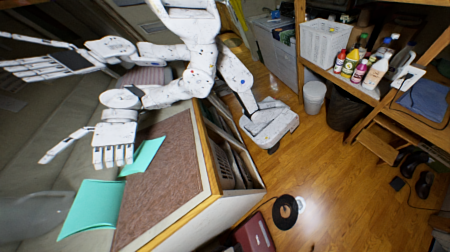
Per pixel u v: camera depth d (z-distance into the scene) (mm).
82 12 1086
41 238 333
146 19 1480
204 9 330
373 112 770
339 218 955
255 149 1366
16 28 591
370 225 921
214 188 395
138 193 390
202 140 512
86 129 357
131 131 412
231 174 759
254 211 1008
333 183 1113
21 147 421
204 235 609
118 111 391
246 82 681
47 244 325
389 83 801
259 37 1889
